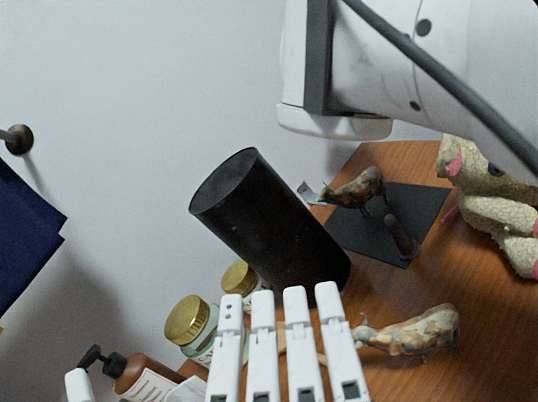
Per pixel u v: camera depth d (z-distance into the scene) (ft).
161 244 1.549
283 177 1.824
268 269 1.150
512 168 0.286
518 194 0.798
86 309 1.407
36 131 1.211
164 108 1.469
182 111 1.512
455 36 0.284
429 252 1.091
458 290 0.906
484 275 0.869
